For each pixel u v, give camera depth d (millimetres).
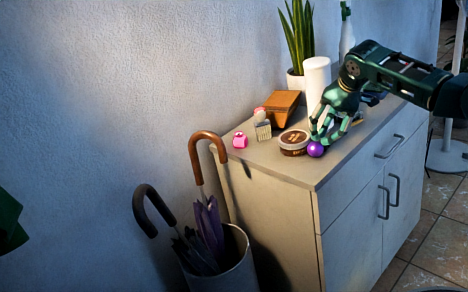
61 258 897
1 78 715
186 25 988
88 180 897
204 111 1110
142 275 1096
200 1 1001
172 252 1161
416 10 2039
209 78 1091
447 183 1893
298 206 971
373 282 1389
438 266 1497
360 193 1089
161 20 931
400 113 1159
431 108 654
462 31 1705
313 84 979
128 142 950
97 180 914
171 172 1077
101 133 891
